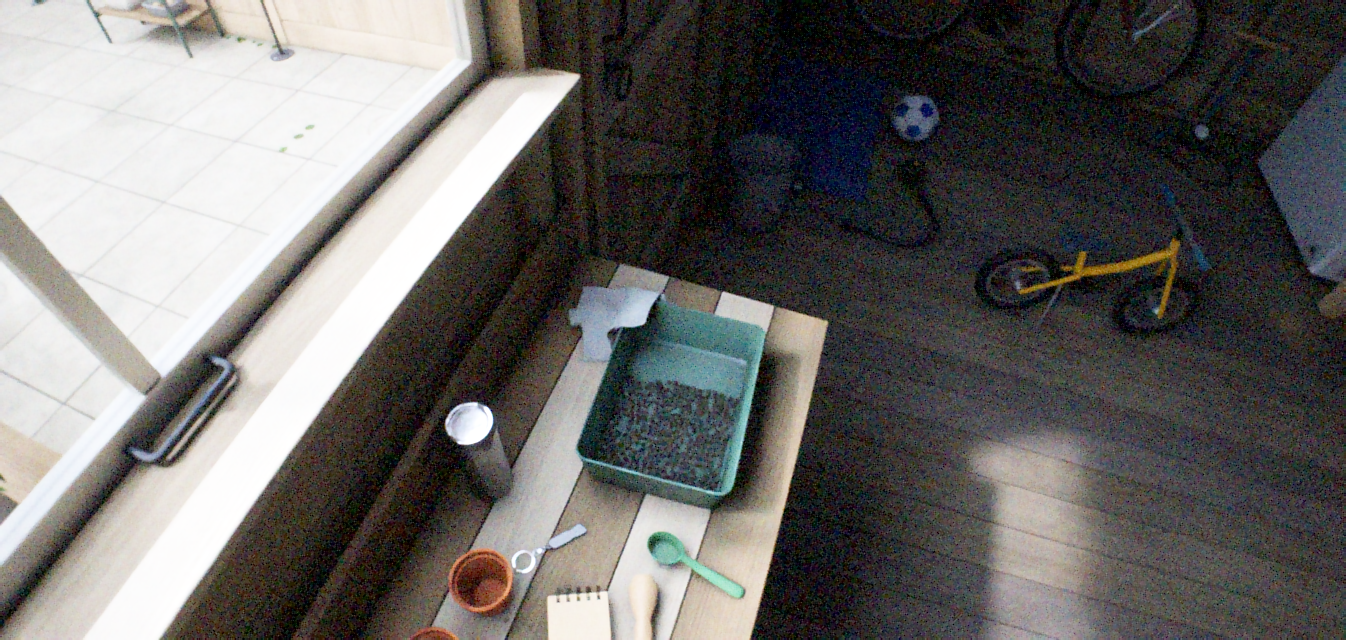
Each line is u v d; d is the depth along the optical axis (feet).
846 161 9.224
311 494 2.407
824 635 5.226
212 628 2.015
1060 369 7.062
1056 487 6.125
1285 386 7.008
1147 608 5.354
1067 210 8.886
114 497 1.516
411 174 2.356
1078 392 6.866
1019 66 11.273
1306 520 5.899
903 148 9.591
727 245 8.087
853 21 11.898
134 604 1.356
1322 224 8.095
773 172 8.281
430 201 2.263
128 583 1.385
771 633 5.230
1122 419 6.653
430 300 2.919
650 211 6.489
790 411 3.382
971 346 7.227
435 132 2.525
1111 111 10.779
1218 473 6.243
